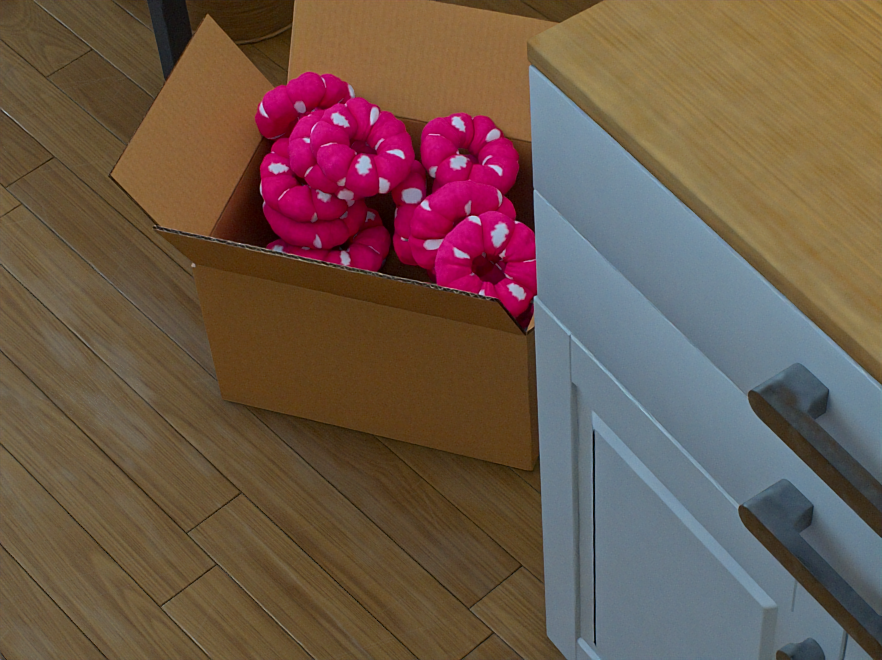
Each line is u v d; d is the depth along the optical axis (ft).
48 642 6.816
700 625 5.499
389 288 6.401
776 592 4.977
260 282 6.831
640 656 6.014
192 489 7.186
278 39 8.705
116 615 6.867
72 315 7.760
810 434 4.205
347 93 7.131
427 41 7.151
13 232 8.068
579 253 5.045
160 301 7.776
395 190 6.987
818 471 4.218
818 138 4.468
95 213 8.105
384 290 6.454
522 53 7.055
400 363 6.909
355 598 6.846
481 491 7.095
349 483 7.156
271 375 7.218
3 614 6.900
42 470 7.288
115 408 7.449
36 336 7.703
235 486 7.188
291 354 7.082
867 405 4.173
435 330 6.709
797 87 4.577
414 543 6.972
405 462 7.202
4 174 8.284
